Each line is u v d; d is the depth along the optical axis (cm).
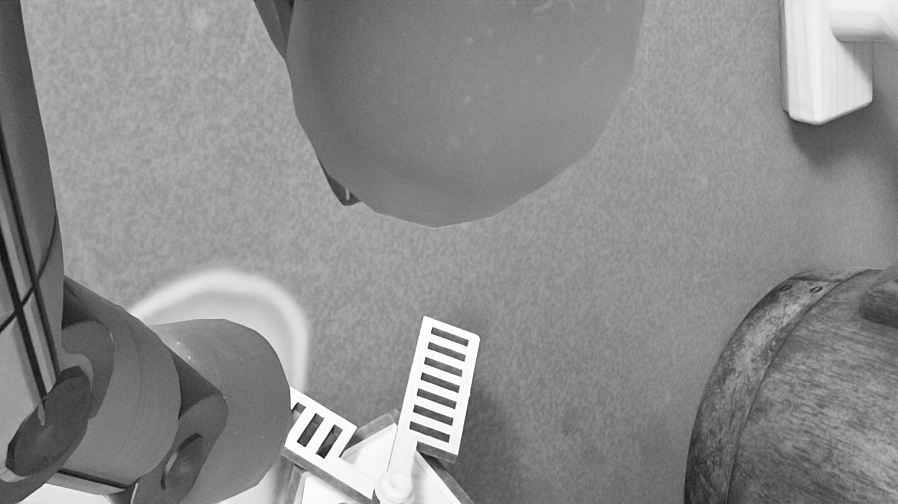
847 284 38.4
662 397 38.5
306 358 30.8
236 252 29.1
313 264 30.4
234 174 28.7
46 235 8.9
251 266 29.4
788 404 35.9
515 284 34.1
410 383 29.5
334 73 6.8
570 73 6.7
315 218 30.2
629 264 36.5
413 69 6.6
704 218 38.0
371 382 32.1
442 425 28.9
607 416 37.2
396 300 32.0
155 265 28.0
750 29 37.5
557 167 7.1
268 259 29.6
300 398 28.7
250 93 28.5
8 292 8.6
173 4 27.0
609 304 36.3
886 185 43.2
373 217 31.1
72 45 25.9
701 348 39.1
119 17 26.3
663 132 36.2
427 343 30.6
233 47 28.0
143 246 27.7
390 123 6.8
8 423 9.6
